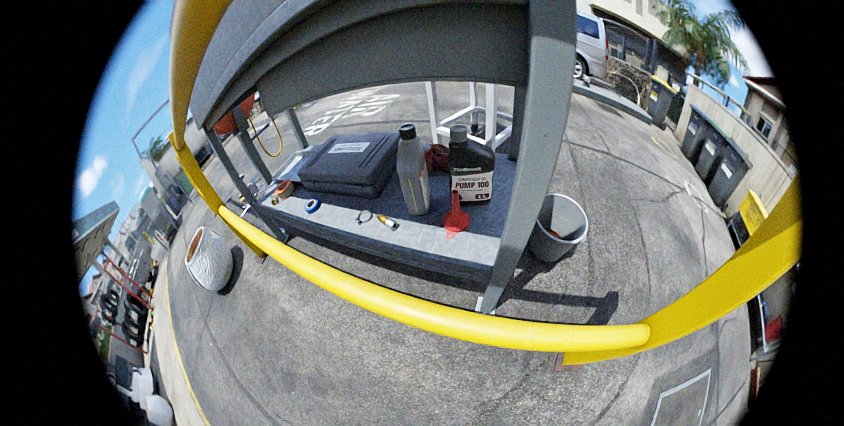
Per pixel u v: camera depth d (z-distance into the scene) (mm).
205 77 126
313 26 121
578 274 706
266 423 280
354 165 613
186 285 725
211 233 700
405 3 103
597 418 276
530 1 73
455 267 459
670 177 1008
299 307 723
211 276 612
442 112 1700
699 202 742
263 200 751
